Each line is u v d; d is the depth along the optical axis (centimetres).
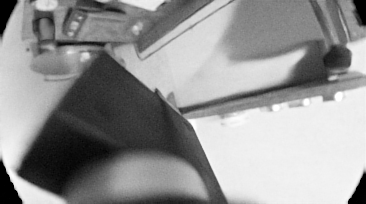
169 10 87.7
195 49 92.6
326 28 24.0
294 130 66.8
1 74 106.9
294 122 66.4
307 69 60.1
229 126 68.1
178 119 12.2
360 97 49.5
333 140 57.5
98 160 5.1
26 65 122.8
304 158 65.5
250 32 71.8
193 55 94.3
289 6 59.8
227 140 89.4
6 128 104.3
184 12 84.5
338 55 19.2
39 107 125.2
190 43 94.1
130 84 9.5
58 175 5.0
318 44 53.5
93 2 61.3
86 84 6.0
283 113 68.7
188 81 100.0
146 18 89.1
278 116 70.3
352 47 48.8
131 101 8.1
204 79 92.2
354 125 51.9
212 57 86.5
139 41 113.2
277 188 75.1
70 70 129.0
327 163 59.7
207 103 93.7
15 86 114.5
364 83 35.4
